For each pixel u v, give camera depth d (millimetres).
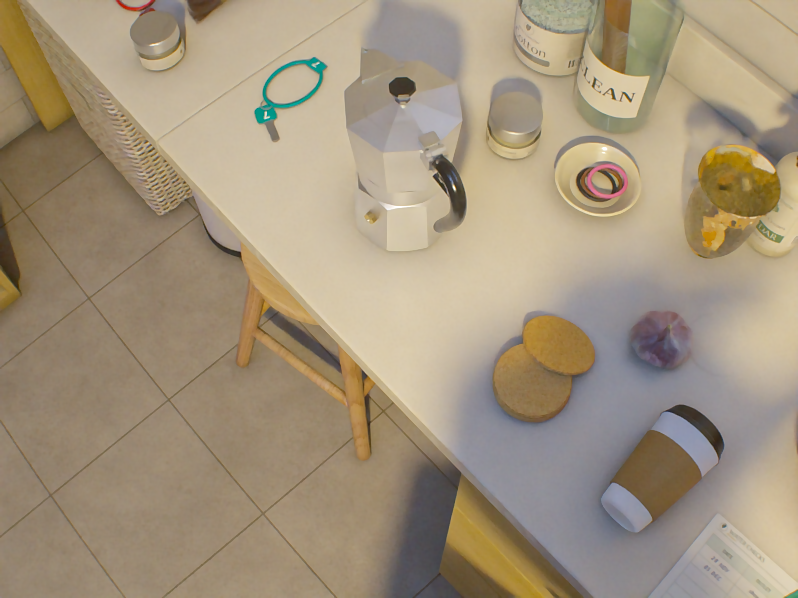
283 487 1603
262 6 1000
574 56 918
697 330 812
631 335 788
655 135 913
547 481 749
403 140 703
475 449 762
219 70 956
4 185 1910
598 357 800
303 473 1615
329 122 921
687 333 769
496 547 963
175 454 1630
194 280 1796
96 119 1695
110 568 1530
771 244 825
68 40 983
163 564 1536
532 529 730
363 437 1560
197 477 1610
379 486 1604
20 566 1527
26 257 1824
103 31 988
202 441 1642
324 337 1738
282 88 942
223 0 990
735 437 764
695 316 818
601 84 853
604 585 707
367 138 705
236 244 1775
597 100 876
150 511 1580
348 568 1536
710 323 815
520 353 783
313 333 1742
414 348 805
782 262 844
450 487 1602
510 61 959
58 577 1520
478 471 753
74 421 1658
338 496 1595
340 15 992
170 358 1718
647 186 884
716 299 826
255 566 1536
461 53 964
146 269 1808
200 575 1528
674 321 770
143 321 1755
